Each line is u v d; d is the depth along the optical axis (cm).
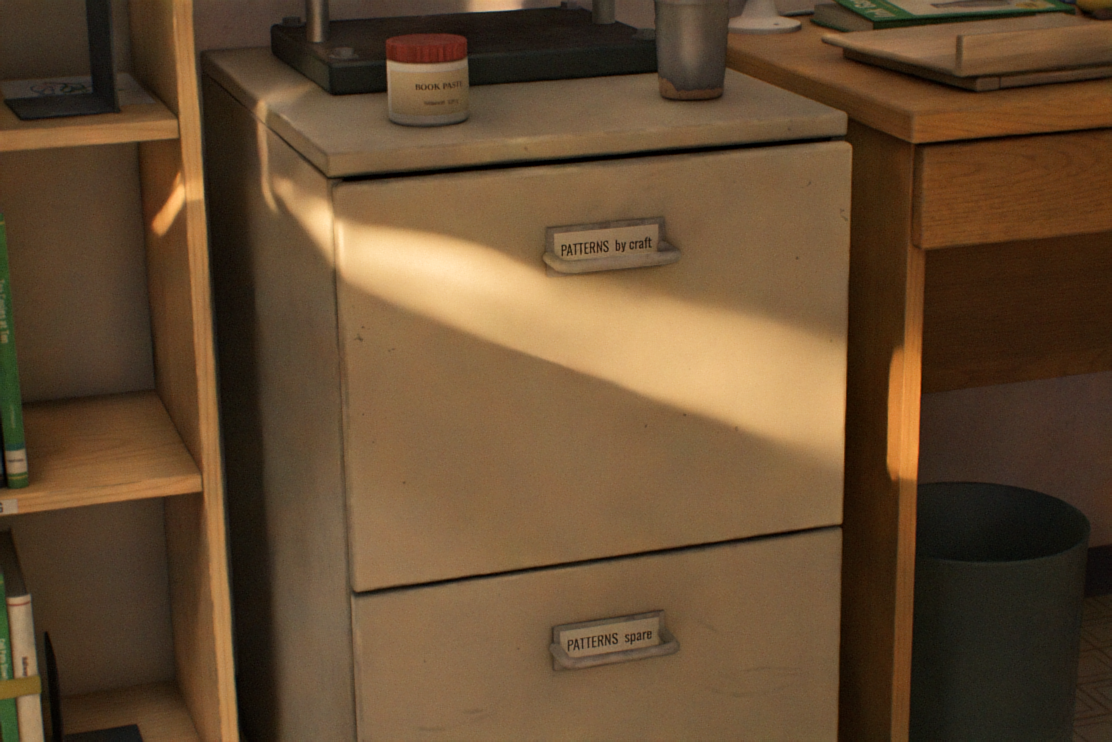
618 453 181.6
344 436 174.7
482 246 172.8
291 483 197.1
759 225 180.0
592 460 181.0
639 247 176.8
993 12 220.4
